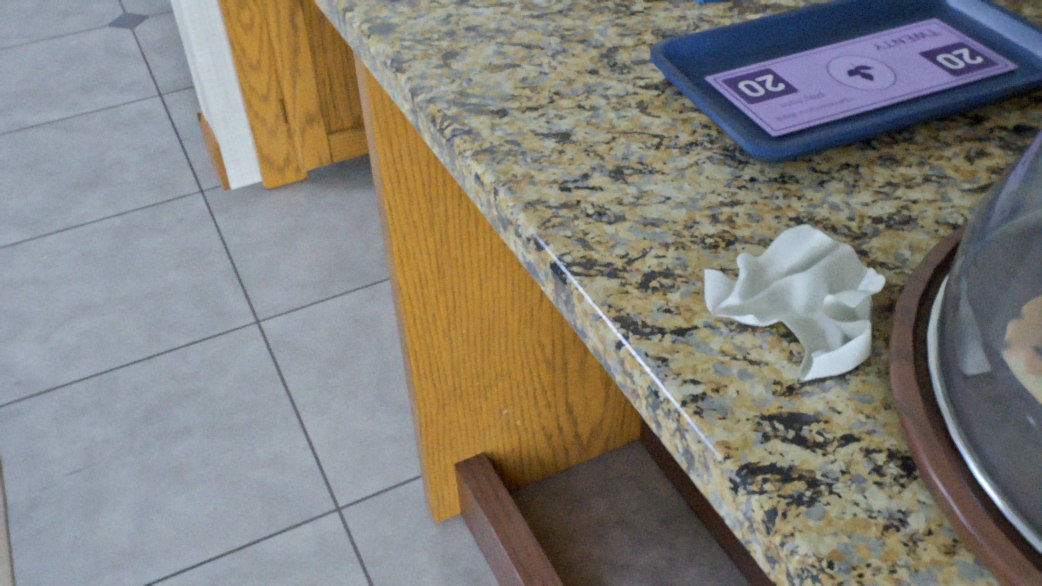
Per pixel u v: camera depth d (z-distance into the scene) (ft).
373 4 2.069
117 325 5.075
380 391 4.664
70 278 5.375
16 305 5.220
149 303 5.197
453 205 3.140
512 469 4.099
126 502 4.222
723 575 3.860
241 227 5.673
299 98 5.523
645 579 3.858
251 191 5.943
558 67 1.839
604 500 4.148
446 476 3.930
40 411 4.638
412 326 3.369
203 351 4.909
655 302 1.338
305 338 4.955
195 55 5.394
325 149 5.788
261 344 4.933
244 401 4.644
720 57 1.820
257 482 4.280
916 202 1.488
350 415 4.555
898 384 1.137
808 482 1.103
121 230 5.689
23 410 4.647
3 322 5.121
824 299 1.246
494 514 3.714
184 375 4.786
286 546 4.027
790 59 1.802
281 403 4.626
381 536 4.049
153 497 4.237
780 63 1.792
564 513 4.105
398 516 4.121
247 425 4.530
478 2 2.059
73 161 6.257
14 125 6.616
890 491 1.091
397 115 2.853
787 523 1.064
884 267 1.377
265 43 5.404
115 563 3.993
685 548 3.958
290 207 5.806
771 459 1.129
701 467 1.178
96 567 3.982
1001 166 1.552
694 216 1.480
